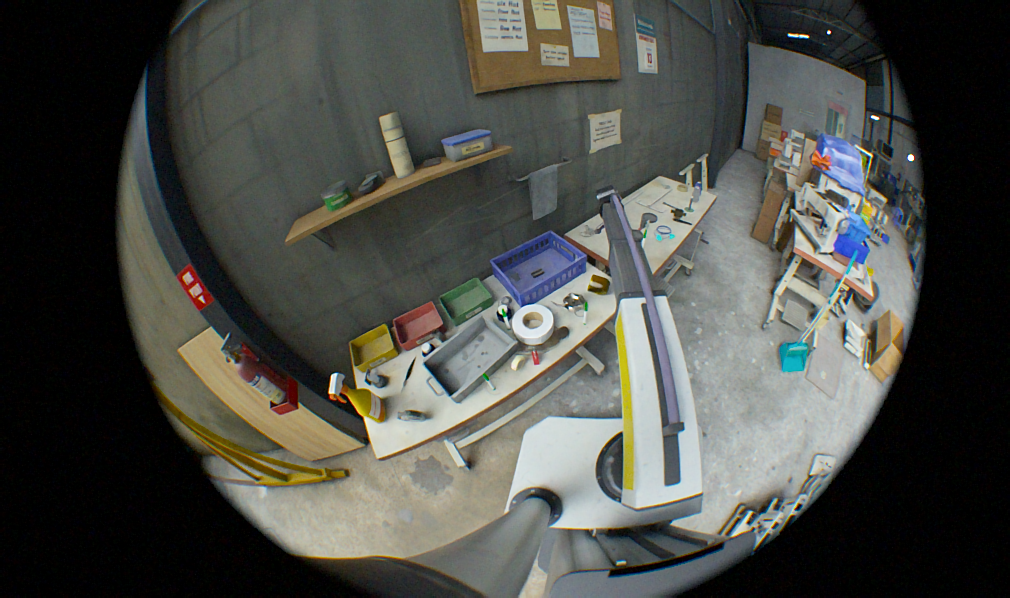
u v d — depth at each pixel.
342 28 0.471
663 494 0.126
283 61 0.397
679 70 1.633
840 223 0.543
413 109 0.732
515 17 0.762
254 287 0.539
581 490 0.232
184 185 0.246
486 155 0.782
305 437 0.670
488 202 1.058
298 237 0.509
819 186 0.955
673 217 1.374
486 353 0.822
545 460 0.294
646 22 1.185
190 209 0.282
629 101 1.363
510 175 1.066
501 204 1.102
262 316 0.576
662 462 0.166
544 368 0.748
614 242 0.559
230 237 0.441
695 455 0.155
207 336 0.342
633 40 1.186
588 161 1.336
